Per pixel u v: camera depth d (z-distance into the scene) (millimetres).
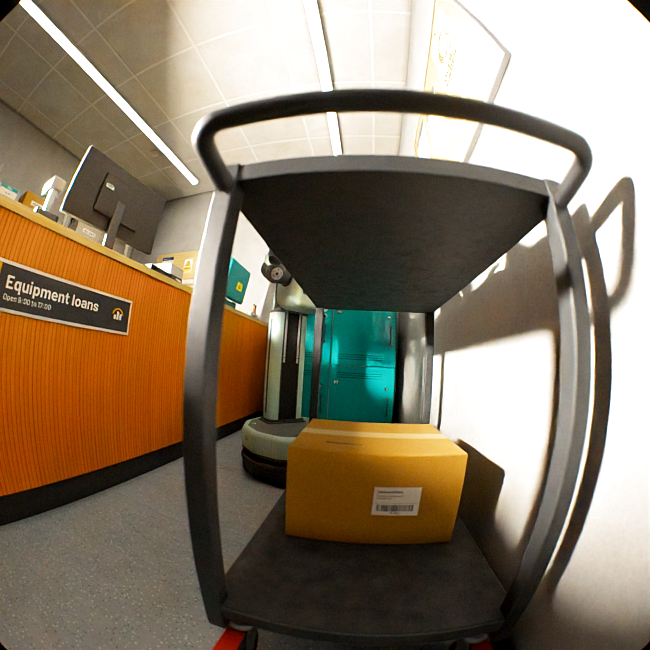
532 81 234
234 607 222
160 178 2481
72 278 595
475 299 679
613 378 190
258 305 2570
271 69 1286
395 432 597
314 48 1097
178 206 2936
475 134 518
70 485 524
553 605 139
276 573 313
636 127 84
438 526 398
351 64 1237
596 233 212
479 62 362
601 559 112
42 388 484
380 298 820
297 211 358
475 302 679
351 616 225
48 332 515
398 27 877
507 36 224
